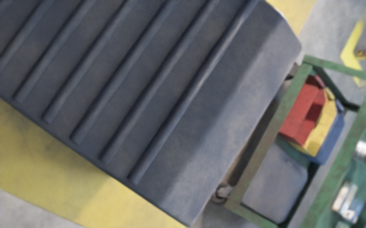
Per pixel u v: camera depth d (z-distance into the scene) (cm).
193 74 42.4
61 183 52.4
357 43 268.5
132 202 60.0
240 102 44.0
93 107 40.1
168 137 41.6
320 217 181.3
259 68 44.4
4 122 46.1
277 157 216.7
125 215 59.8
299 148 224.9
